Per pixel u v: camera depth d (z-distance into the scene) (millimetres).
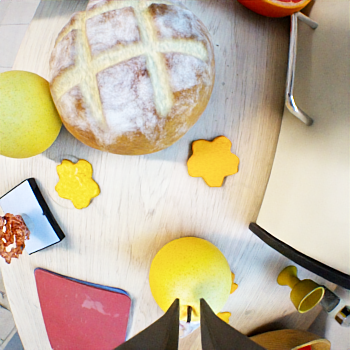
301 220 130
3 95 82
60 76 91
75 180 164
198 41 96
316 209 119
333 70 111
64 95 93
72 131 116
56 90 101
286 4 116
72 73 91
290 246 136
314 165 127
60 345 191
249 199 190
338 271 94
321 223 113
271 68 174
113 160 171
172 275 125
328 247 104
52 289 175
